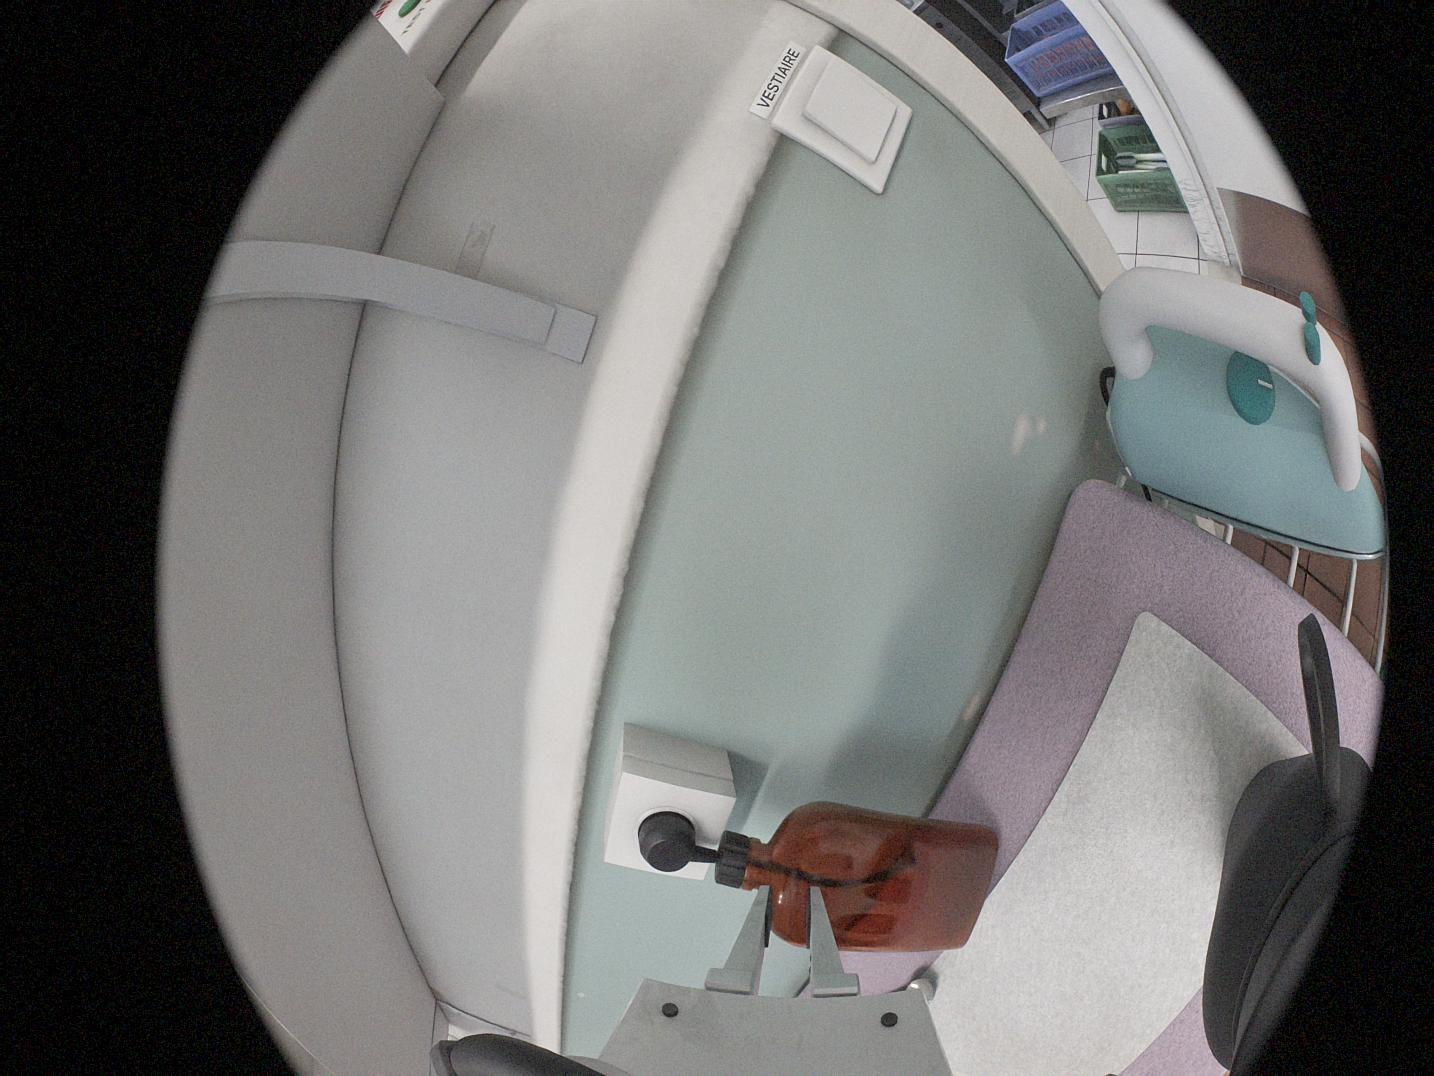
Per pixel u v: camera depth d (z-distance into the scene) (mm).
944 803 344
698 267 207
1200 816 125
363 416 163
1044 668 283
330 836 162
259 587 87
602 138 161
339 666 200
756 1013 114
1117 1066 94
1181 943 102
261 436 70
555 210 170
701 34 144
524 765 273
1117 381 198
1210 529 479
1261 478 98
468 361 184
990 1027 205
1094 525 259
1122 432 207
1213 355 117
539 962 354
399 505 192
